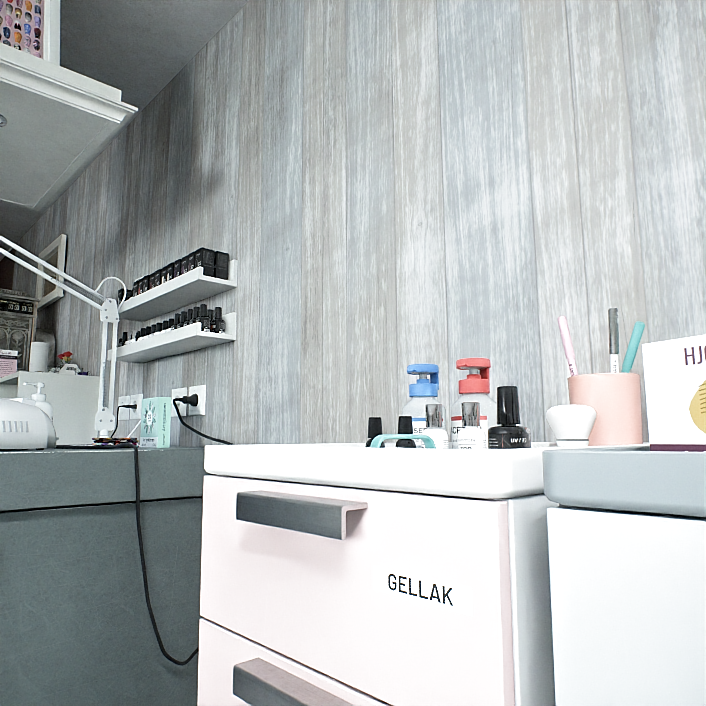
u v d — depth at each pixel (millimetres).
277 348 1299
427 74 1031
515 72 890
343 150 1190
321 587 442
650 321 706
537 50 863
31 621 1017
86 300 1662
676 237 692
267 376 1319
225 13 1615
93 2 1566
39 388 1398
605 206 762
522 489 349
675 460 265
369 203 1114
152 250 1891
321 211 1226
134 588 1150
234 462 549
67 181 1592
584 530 295
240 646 516
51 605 1043
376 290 1076
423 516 375
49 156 1409
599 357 750
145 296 1619
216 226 1573
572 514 301
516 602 338
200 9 1598
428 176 1006
